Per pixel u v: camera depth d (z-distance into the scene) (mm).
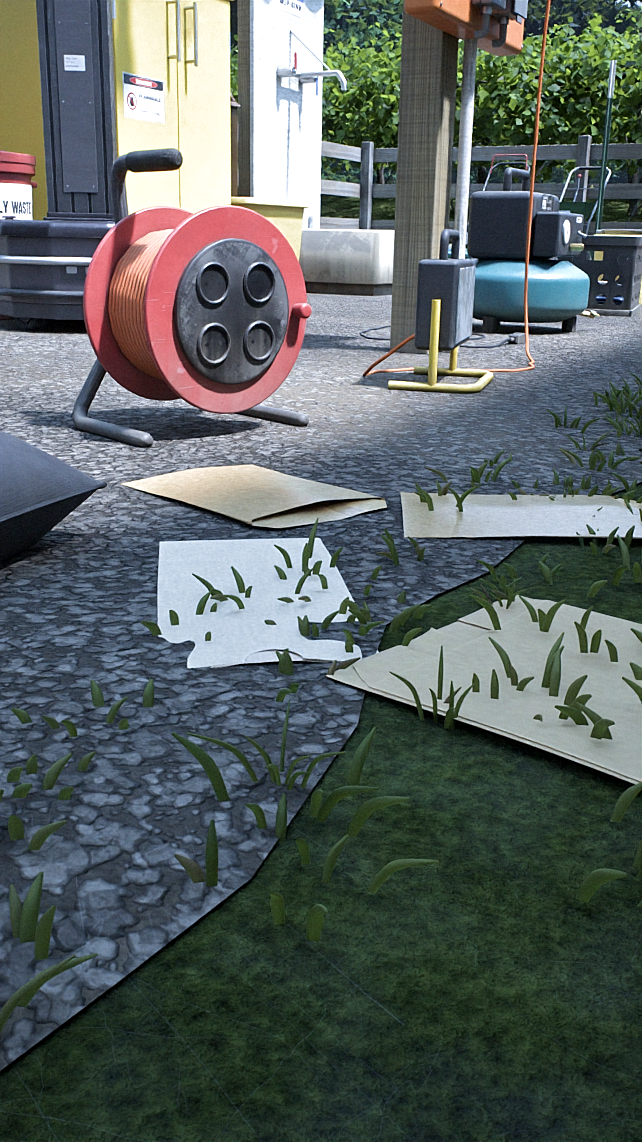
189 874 400
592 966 362
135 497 983
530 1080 313
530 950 370
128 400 1553
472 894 401
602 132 11431
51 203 2515
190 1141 289
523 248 2741
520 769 497
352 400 1597
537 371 2002
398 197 2196
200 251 1190
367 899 397
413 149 2155
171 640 639
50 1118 296
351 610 668
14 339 2389
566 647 640
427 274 1666
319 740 516
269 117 4606
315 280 4566
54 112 2456
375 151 11251
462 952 368
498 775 491
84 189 2512
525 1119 299
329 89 12635
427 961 363
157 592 724
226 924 380
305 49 4780
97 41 2421
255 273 1243
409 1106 302
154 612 686
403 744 519
